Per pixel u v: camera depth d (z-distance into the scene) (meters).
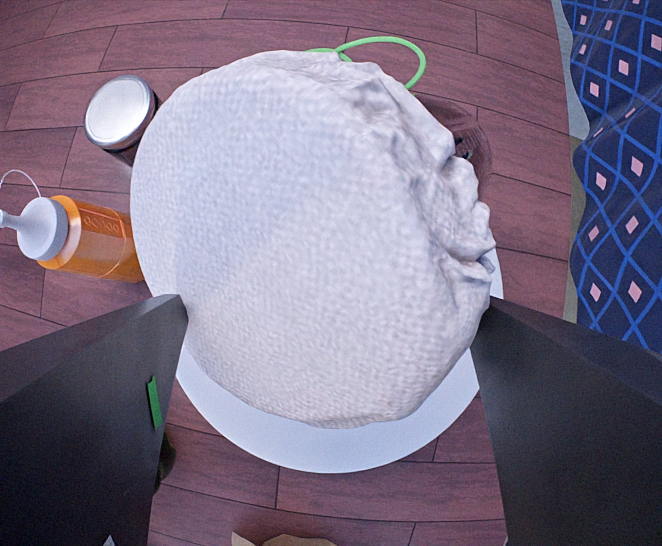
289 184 0.071
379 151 0.062
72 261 0.215
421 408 0.315
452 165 0.077
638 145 0.260
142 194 0.094
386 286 0.070
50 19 0.360
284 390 0.098
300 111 0.064
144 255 0.106
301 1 0.369
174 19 0.363
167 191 0.089
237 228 0.083
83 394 0.051
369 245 0.069
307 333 0.084
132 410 0.068
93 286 0.347
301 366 0.091
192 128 0.077
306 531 0.342
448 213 0.073
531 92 0.372
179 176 0.085
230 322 0.098
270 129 0.068
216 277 0.094
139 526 0.061
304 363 0.089
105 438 0.056
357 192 0.065
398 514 0.346
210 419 0.304
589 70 0.336
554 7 0.584
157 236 0.099
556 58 0.376
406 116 0.074
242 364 0.102
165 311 0.090
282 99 0.065
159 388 0.083
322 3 0.369
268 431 0.310
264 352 0.095
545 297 0.361
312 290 0.079
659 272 0.231
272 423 0.312
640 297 0.261
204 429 0.344
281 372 0.096
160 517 0.337
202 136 0.077
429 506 0.347
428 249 0.066
